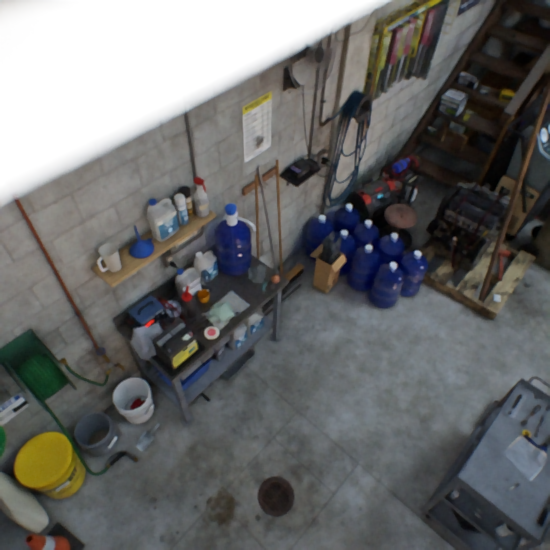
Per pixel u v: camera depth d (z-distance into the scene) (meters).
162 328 3.267
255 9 0.184
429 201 5.374
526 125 4.300
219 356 3.768
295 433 3.661
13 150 0.141
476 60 5.261
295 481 3.439
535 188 4.429
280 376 3.968
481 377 3.977
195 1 0.170
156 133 2.596
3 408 2.886
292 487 3.413
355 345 4.164
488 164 4.850
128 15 0.158
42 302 2.654
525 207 4.533
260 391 3.881
